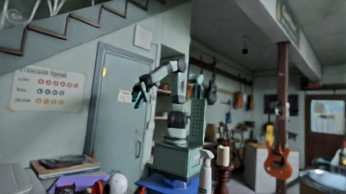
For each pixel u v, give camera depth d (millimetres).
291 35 2608
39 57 1242
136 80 1815
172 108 1226
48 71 1293
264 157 3412
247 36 3550
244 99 5320
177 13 2268
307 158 4841
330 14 2623
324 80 4823
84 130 1458
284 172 2269
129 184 1733
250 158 3704
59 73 1341
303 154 4910
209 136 3731
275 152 2355
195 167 1123
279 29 2287
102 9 1564
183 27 2342
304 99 5066
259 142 5712
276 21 2113
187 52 2387
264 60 4946
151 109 1932
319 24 2913
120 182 651
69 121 1383
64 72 1365
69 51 1394
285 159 2283
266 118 5670
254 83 6076
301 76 5190
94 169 1058
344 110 4477
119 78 1684
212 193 3160
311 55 3829
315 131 4812
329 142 4585
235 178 4022
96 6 1527
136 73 1817
